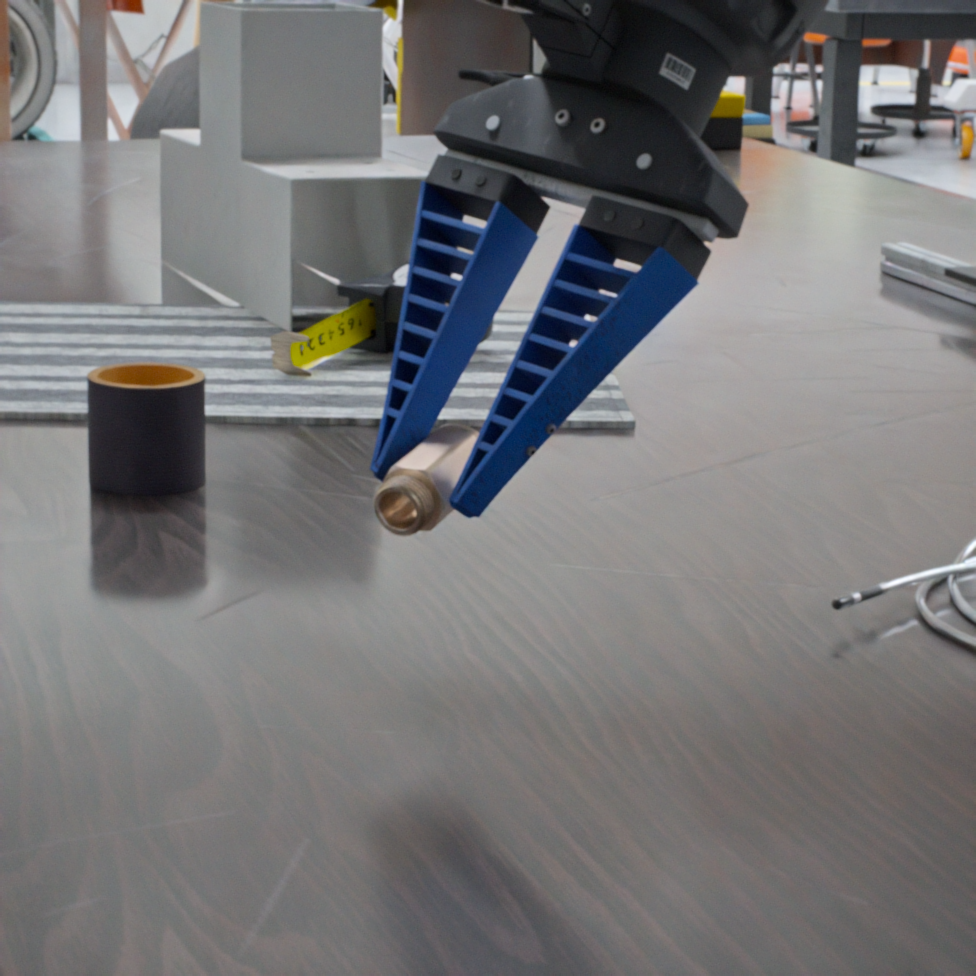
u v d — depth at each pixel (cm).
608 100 89.0
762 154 245.4
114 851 73.0
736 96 247.8
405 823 75.6
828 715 86.1
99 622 94.2
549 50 88.4
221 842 73.8
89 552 103.3
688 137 86.6
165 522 108.1
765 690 88.5
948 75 1317.5
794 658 92.1
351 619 95.3
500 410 87.5
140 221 192.4
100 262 173.5
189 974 65.2
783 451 123.9
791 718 85.7
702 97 89.3
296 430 125.6
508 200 90.6
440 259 92.5
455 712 85.4
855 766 81.3
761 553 105.7
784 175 229.9
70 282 165.5
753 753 82.3
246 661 90.1
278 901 69.8
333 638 93.0
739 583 101.3
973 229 199.5
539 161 89.9
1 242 180.9
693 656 92.0
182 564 102.0
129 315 152.4
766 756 82.0
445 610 96.7
